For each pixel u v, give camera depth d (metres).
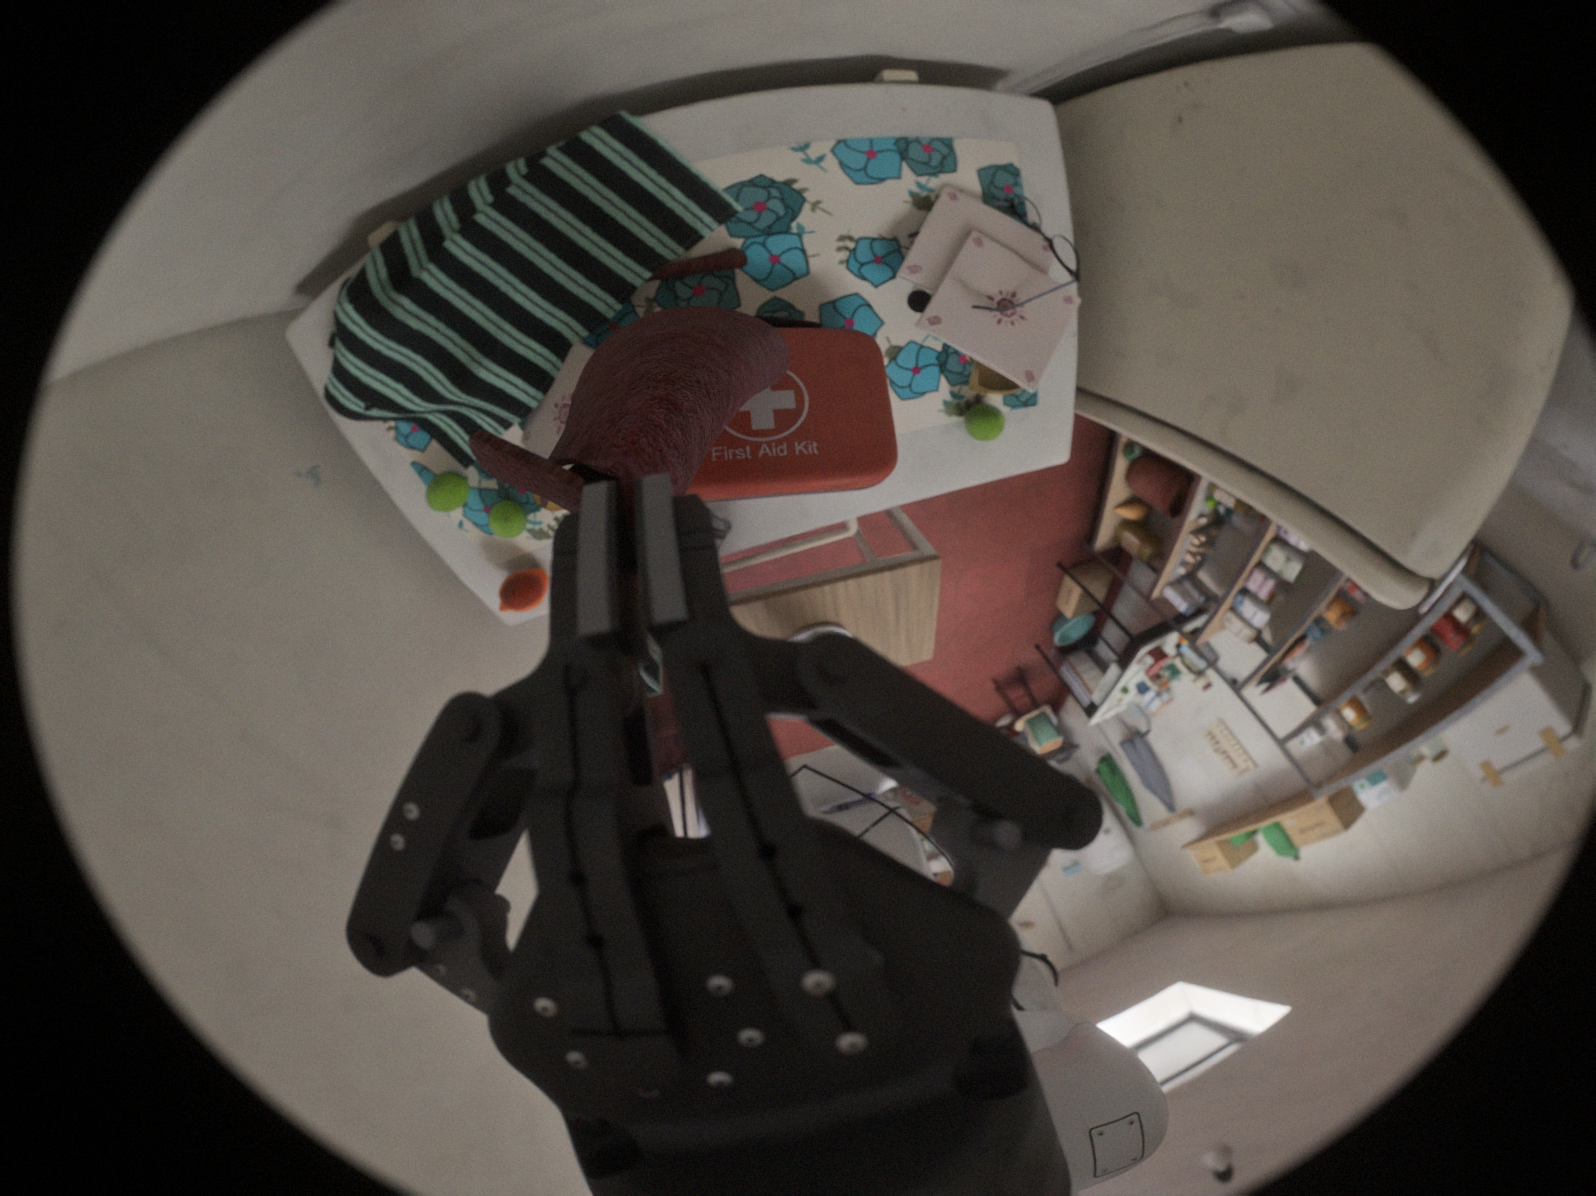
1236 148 0.116
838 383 0.356
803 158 0.257
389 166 0.114
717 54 0.155
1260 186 0.129
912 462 0.551
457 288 0.242
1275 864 1.097
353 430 0.300
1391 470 0.160
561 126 0.204
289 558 0.248
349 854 0.194
